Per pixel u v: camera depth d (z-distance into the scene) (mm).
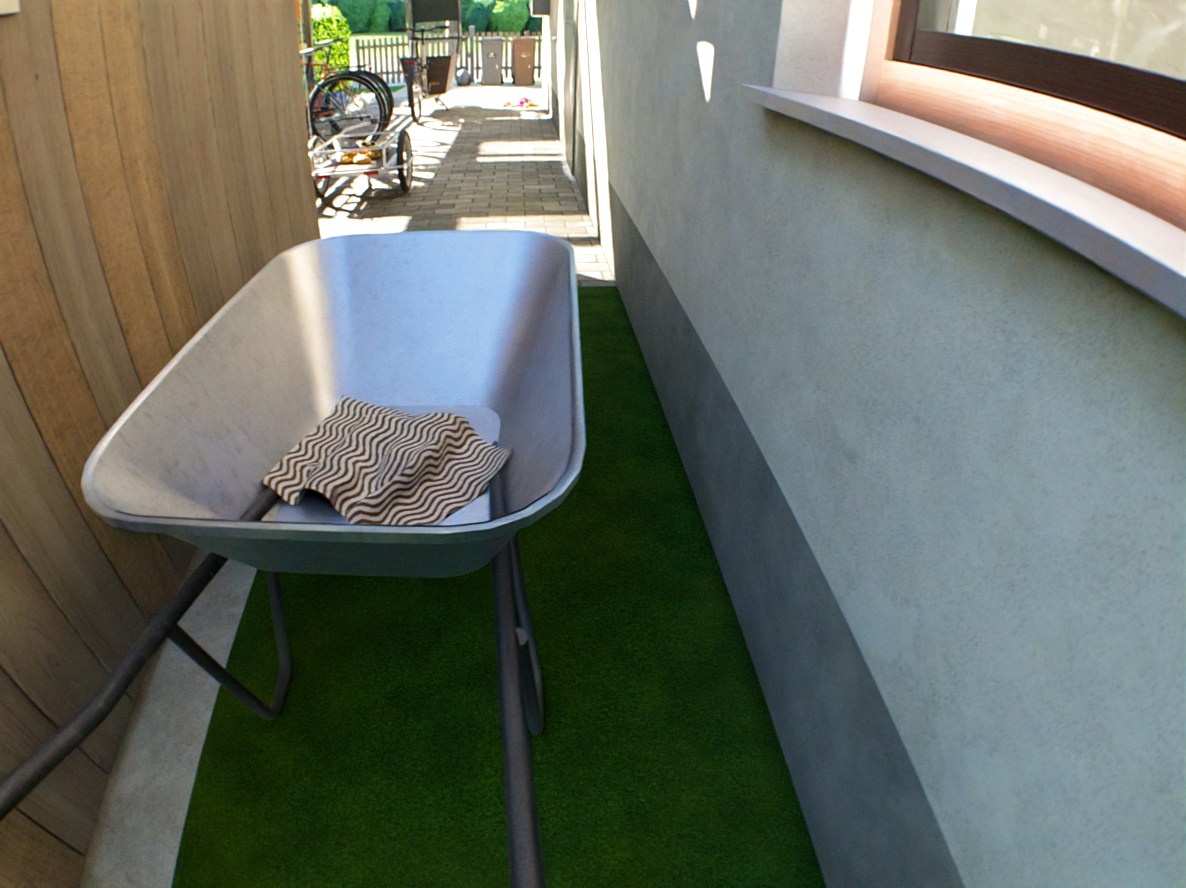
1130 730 311
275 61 1537
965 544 516
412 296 1187
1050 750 385
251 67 1379
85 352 815
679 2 1315
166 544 1053
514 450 968
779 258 913
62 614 712
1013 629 446
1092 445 367
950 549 539
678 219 1485
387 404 1126
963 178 429
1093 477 367
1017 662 438
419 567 711
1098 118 448
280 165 1673
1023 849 392
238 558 683
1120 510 341
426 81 6687
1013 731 432
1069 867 337
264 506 847
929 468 573
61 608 711
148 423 688
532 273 1201
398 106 7805
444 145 5075
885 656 649
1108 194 451
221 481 797
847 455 742
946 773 517
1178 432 292
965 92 636
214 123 1223
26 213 639
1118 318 337
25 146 612
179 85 1033
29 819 529
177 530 525
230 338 902
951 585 536
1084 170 481
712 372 1286
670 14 1404
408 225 3098
